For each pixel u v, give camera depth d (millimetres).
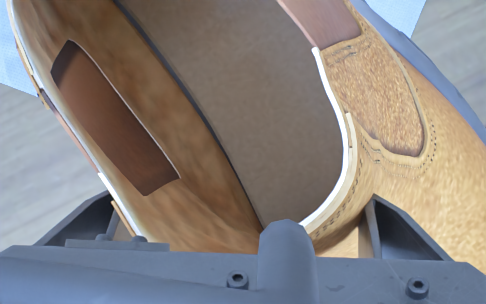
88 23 381
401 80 369
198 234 312
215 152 416
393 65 367
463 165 387
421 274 237
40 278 117
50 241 286
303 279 102
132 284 109
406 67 390
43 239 285
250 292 101
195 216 327
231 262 238
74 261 238
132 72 391
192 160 399
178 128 400
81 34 369
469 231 390
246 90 416
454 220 385
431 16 659
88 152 286
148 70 398
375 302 231
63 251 240
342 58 290
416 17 658
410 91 377
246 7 402
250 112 420
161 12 404
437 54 657
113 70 380
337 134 426
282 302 99
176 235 298
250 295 101
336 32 308
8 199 643
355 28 349
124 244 246
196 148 406
